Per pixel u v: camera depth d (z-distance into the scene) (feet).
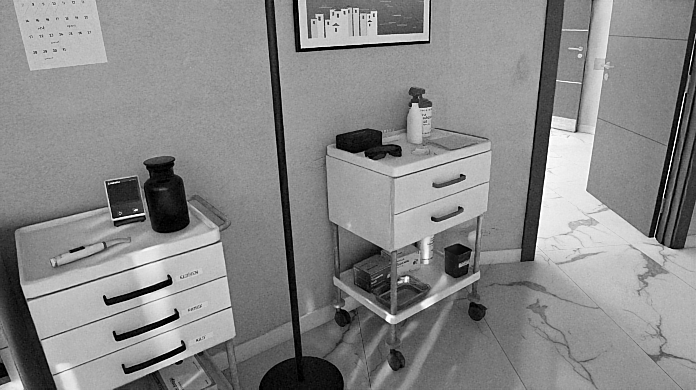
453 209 6.046
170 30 4.730
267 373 6.101
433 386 5.837
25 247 3.932
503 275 8.346
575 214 10.822
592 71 17.874
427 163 5.490
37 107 4.182
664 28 8.698
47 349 3.421
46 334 3.390
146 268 3.749
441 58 7.288
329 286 7.105
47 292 3.322
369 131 6.220
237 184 5.685
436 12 6.961
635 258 8.720
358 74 6.372
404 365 6.079
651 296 7.490
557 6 7.171
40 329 3.354
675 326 6.712
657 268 8.329
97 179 4.677
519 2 7.163
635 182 9.893
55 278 3.333
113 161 4.729
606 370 5.941
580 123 18.785
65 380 3.565
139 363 3.925
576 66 17.862
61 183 4.478
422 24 6.762
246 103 5.473
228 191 5.635
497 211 8.424
